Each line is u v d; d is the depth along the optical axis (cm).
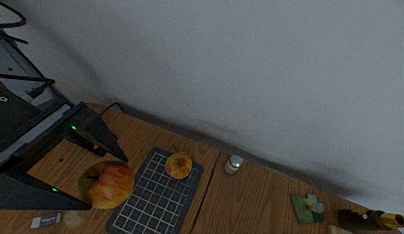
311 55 22.6
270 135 42.0
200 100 40.8
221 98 37.2
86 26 34.3
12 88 33.7
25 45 51.3
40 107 35.9
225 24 23.5
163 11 25.3
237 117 40.9
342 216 41.8
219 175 47.7
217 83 33.8
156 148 50.4
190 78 35.6
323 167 45.2
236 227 41.4
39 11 35.9
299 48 22.4
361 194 49.8
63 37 40.5
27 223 39.0
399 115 25.0
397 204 46.7
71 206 19.5
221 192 45.4
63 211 40.7
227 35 24.7
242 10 21.2
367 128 29.1
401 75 20.6
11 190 14.7
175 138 52.8
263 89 30.6
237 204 44.1
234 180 47.3
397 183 38.8
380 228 34.3
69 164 46.5
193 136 61.1
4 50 32.1
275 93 30.3
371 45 19.3
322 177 50.1
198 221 41.5
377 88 22.9
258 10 20.6
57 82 67.5
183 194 44.3
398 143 29.3
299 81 26.5
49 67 58.3
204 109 43.5
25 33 45.5
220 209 43.3
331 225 42.1
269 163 55.9
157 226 40.2
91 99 69.1
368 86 23.2
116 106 65.1
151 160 48.4
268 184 47.4
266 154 51.3
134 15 27.8
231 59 27.9
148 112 58.4
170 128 63.0
